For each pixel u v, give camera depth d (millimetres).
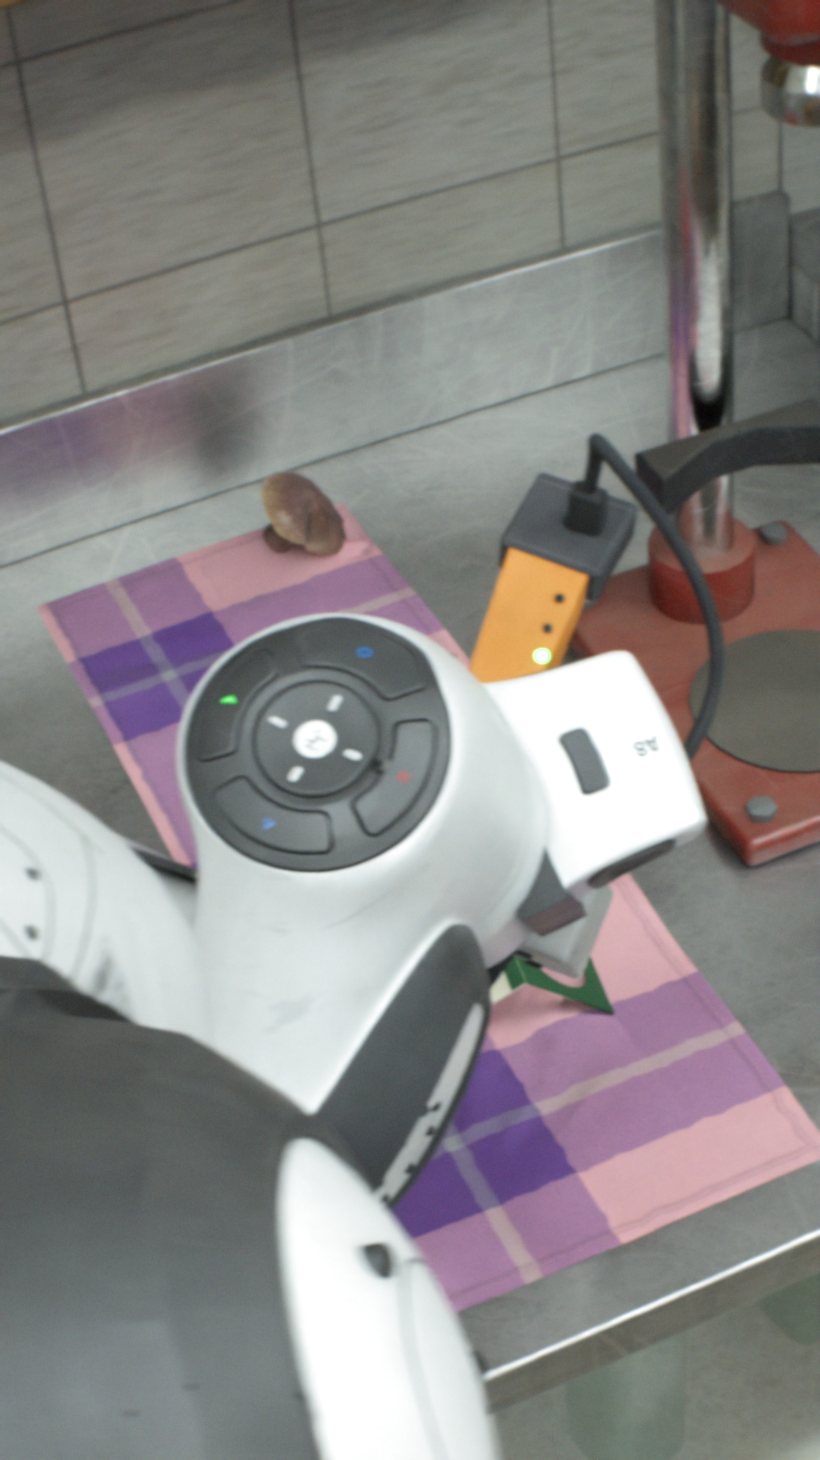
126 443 1327
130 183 1227
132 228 1246
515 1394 976
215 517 1363
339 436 1386
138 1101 257
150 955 413
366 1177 638
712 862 1144
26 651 1294
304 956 610
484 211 1333
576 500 770
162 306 1289
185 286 1286
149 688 1262
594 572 775
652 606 1249
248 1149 257
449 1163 1033
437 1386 261
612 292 1395
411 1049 636
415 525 1342
